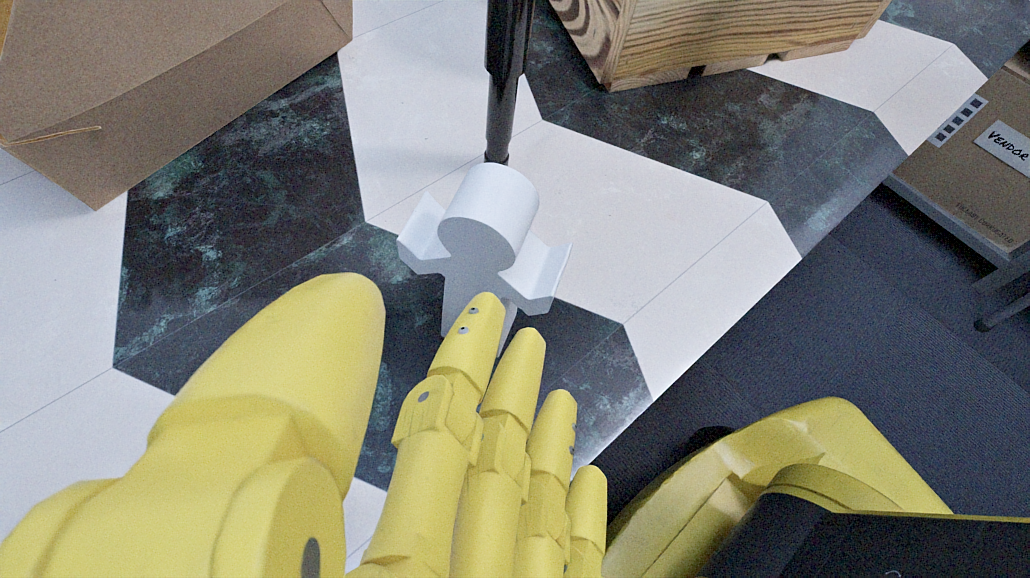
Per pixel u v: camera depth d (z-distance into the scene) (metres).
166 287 0.282
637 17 0.341
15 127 0.235
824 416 0.650
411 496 0.093
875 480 0.617
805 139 0.387
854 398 1.085
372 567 0.081
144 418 0.249
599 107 0.382
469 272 0.218
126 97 0.262
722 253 0.329
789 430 0.643
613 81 0.382
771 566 0.449
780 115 0.397
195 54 0.276
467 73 0.386
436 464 0.099
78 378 0.255
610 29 0.347
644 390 0.281
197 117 0.313
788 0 0.373
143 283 0.282
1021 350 1.182
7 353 0.258
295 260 0.298
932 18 0.481
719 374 1.083
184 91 0.289
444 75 0.382
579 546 0.140
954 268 1.278
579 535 0.140
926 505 0.609
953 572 0.330
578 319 0.297
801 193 0.360
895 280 1.243
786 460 0.647
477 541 0.104
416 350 0.279
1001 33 0.480
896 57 0.447
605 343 0.292
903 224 1.331
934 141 1.169
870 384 1.104
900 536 0.384
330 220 0.313
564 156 0.356
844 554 0.408
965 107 1.093
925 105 0.419
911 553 0.365
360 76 0.373
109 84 0.251
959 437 1.066
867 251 1.277
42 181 0.307
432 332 0.285
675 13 0.348
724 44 0.389
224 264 0.292
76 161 0.267
